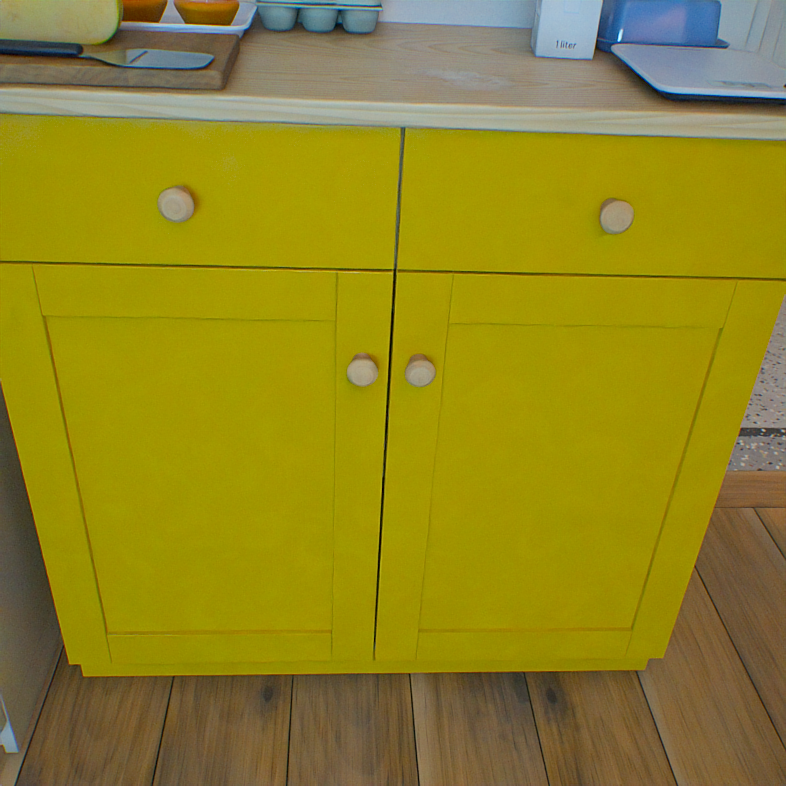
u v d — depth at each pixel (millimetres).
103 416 979
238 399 976
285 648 1203
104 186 823
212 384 963
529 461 1050
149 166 815
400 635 1201
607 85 882
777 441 1890
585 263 896
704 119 804
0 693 1094
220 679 1280
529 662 1309
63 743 1177
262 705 1245
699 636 1398
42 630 1250
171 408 978
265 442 1012
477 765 1180
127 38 876
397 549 1109
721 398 1003
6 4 824
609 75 925
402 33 1077
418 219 859
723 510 1677
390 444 1014
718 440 1037
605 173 843
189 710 1232
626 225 839
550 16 964
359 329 925
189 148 807
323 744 1196
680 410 1019
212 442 1008
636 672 1333
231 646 1195
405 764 1176
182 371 952
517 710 1260
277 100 774
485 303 916
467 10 1157
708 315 939
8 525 1114
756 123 809
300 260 877
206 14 959
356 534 1090
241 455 1021
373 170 829
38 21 832
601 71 940
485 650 1228
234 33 965
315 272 885
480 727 1232
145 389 962
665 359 978
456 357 961
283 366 955
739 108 825
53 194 825
